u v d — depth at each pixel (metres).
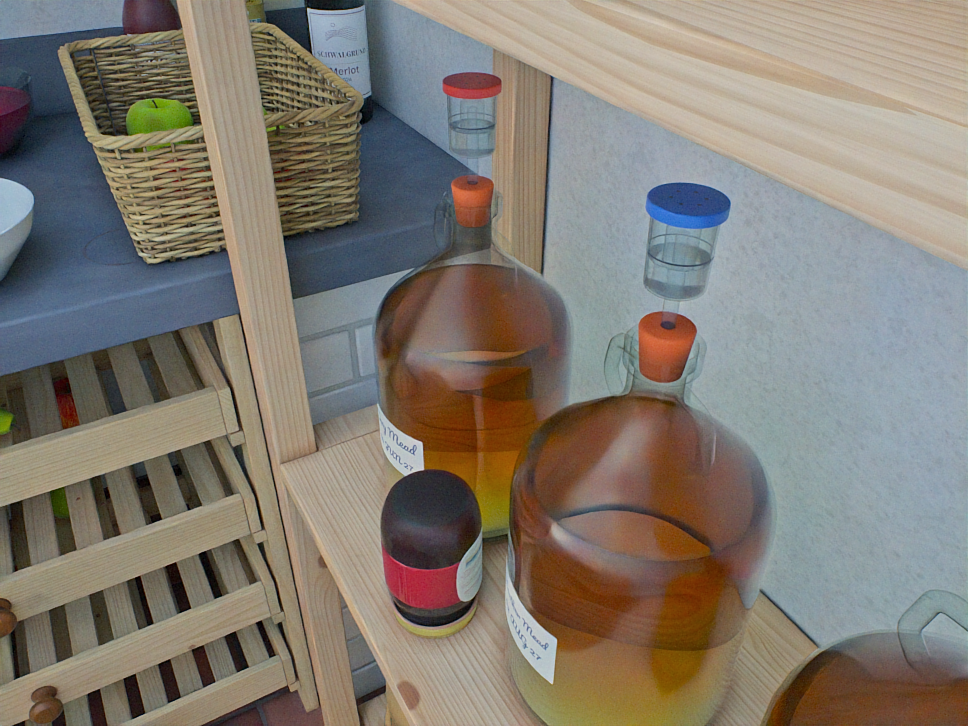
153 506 1.472
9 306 0.695
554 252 0.853
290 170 0.758
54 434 0.821
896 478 0.547
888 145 0.131
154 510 1.478
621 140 0.702
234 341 0.860
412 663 0.642
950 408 0.496
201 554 1.528
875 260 0.512
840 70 0.141
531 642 0.544
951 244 0.126
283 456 0.828
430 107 1.016
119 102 0.962
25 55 1.040
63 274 0.741
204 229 0.753
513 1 0.213
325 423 0.881
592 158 0.746
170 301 0.737
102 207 0.858
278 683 1.192
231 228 0.677
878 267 0.512
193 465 1.096
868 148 0.134
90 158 0.969
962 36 0.161
